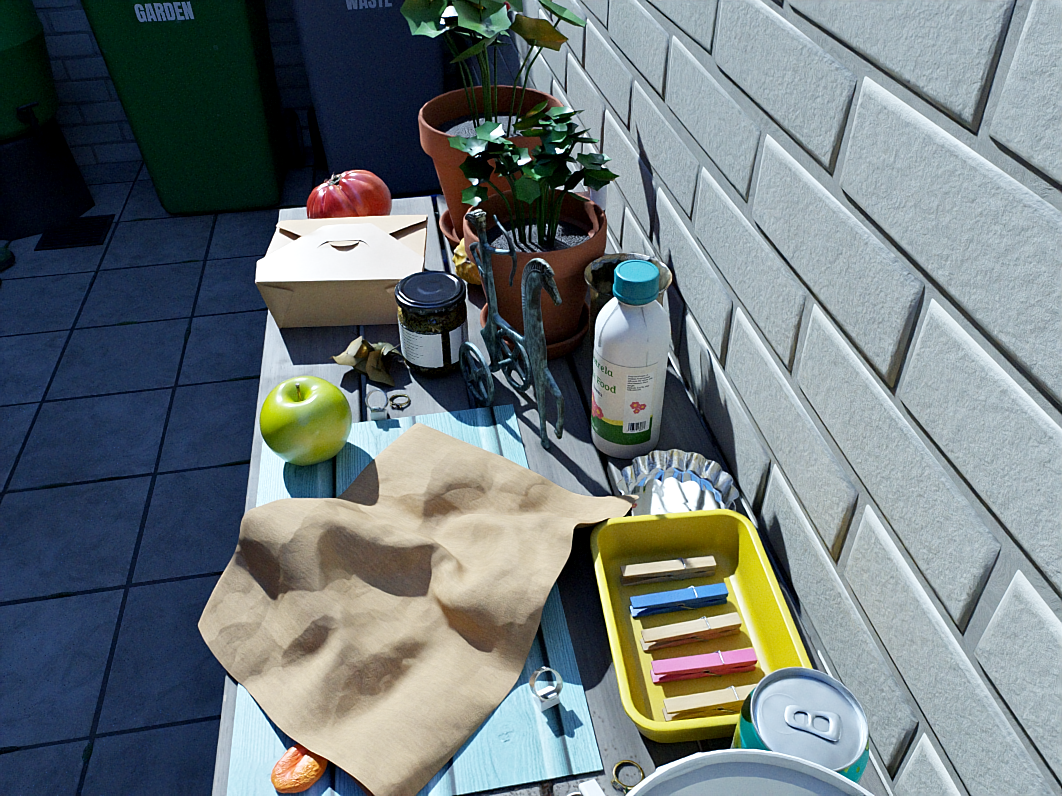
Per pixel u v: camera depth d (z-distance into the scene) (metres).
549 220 0.837
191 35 2.390
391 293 0.895
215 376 2.116
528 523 0.648
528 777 0.537
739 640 0.611
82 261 2.561
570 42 1.189
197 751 1.360
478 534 0.665
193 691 1.443
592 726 0.566
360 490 0.731
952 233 0.413
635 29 0.886
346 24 2.439
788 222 0.586
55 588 1.615
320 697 0.564
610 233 1.107
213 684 1.453
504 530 0.643
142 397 2.057
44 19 2.778
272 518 0.616
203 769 1.337
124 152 3.082
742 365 0.700
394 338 0.912
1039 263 0.359
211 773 1.332
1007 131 0.368
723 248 0.715
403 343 0.844
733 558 0.662
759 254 0.644
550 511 0.710
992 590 0.420
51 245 2.636
